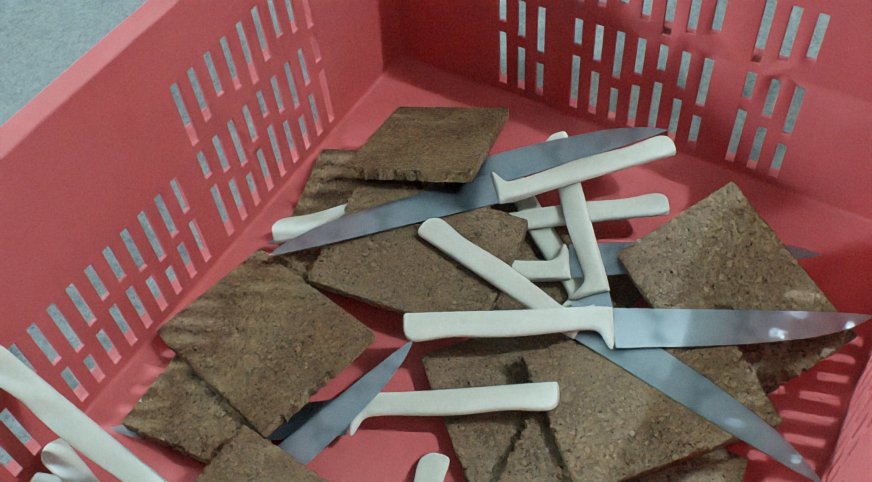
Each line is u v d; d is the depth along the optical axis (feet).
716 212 1.726
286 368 1.644
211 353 1.705
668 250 1.718
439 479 1.565
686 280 1.694
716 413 1.527
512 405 1.553
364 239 1.798
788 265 1.671
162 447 1.674
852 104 1.698
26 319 1.509
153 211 1.685
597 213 1.815
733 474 1.498
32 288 1.495
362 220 1.806
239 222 1.939
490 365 1.675
